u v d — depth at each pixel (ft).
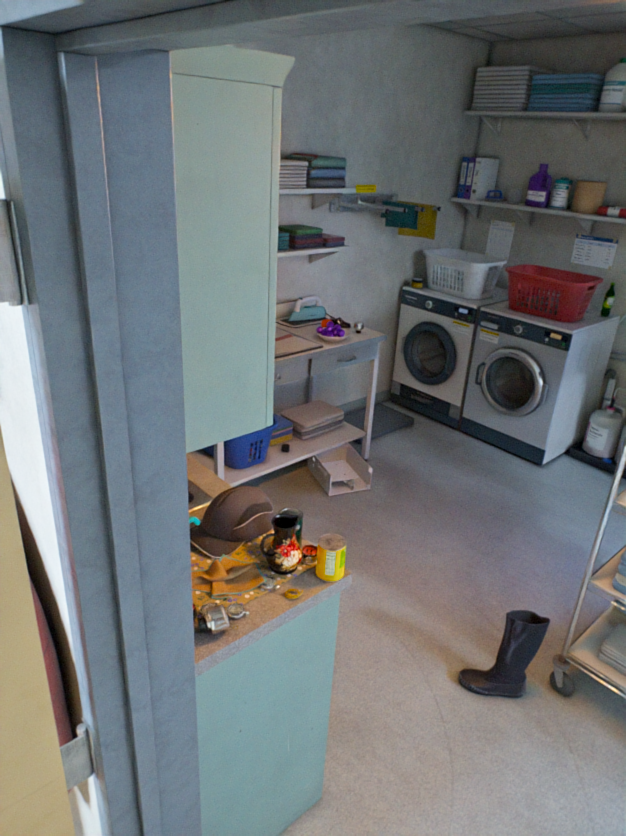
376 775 6.833
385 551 10.584
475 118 15.192
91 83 1.966
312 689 5.640
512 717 7.629
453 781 6.818
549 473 13.478
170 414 2.686
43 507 2.937
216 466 10.606
